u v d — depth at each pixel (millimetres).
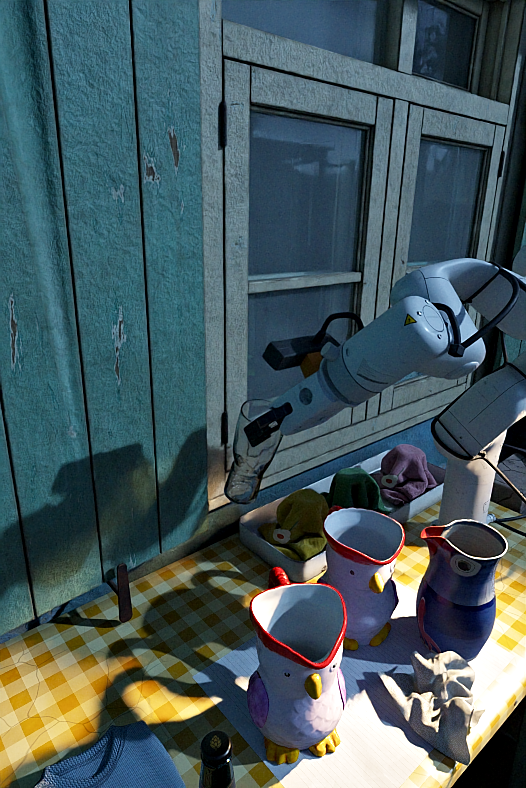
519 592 970
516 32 1343
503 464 1432
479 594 770
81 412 737
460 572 764
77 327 705
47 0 581
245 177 902
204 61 798
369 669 800
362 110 1043
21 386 667
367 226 1145
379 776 649
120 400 777
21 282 636
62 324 685
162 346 807
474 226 1462
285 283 1034
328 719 641
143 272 751
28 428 688
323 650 705
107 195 685
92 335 719
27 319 652
